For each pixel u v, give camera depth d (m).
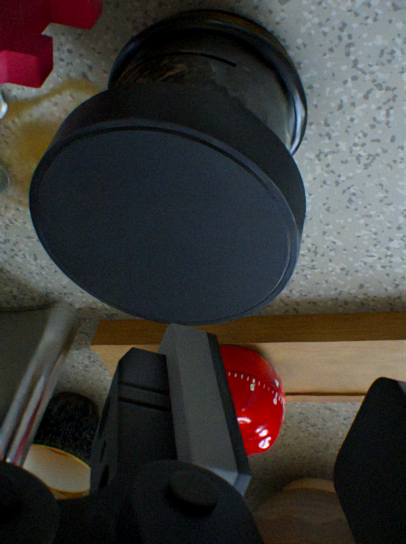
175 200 0.240
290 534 0.482
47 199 0.252
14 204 0.399
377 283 0.387
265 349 0.413
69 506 0.069
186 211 0.243
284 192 0.232
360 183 0.342
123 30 0.309
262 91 0.268
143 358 0.102
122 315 0.450
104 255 0.266
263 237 0.244
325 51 0.297
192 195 0.237
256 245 0.247
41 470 0.530
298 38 0.295
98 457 0.094
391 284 0.385
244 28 0.276
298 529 0.484
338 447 0.509
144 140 0.225
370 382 0.419
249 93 0.261
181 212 0.244
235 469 0.077
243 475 0.077
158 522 0.064
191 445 0.079
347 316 0.406
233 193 0.233
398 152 0.325
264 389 0.390
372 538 0.104
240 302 0.270
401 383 0.113
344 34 0.290
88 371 0.503
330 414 0.481
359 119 0.317
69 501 0.070
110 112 0.227
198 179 0.232
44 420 0.495
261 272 0.256
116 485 0.075
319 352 0.408
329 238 0.371
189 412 0.085
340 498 0.118
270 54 0.279
